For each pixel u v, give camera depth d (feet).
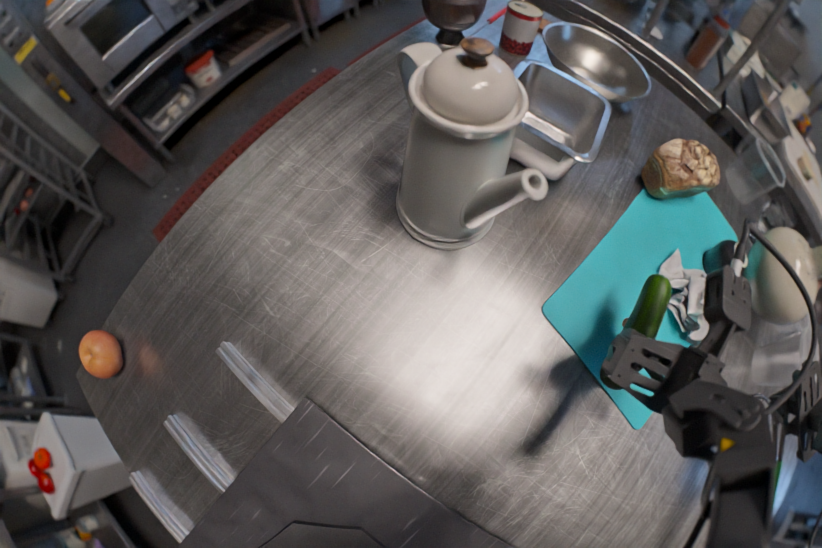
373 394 1.228
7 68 1.679
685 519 0.913
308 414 1.132
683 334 1.201
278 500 1.032
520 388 1.208
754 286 1.051
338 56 5.683
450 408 1.201
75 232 4.900
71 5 1.509
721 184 1.458
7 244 2.699
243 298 1.359
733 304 0.509
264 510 1.018
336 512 1.018
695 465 1.005
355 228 1.428
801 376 0.315
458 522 0.990
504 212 1.424
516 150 1.388
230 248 1.431
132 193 5.013
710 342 0.565
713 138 1.582
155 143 4.486
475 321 1.293
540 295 1.310
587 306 1.272
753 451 0.256
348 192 1.482
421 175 1.008
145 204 4.899
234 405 1.226
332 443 1.099
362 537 0.960
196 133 5.301
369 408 1.213
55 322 4.318
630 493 1.021
